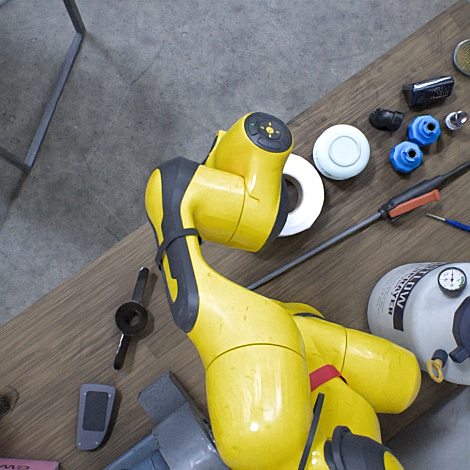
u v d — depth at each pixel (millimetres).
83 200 2236
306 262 1361
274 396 678
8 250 2208
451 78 1344
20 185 2220
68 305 1317
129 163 2254
